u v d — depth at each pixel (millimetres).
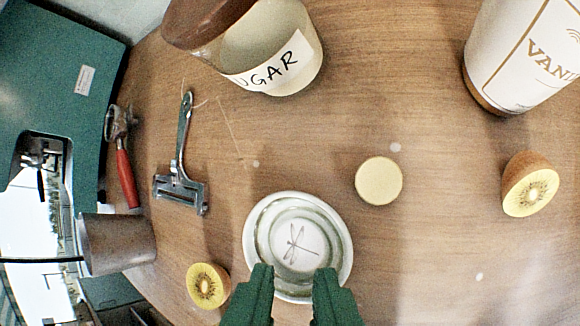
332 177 172
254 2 88
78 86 283
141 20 345
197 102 254
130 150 334
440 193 136
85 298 792
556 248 72
